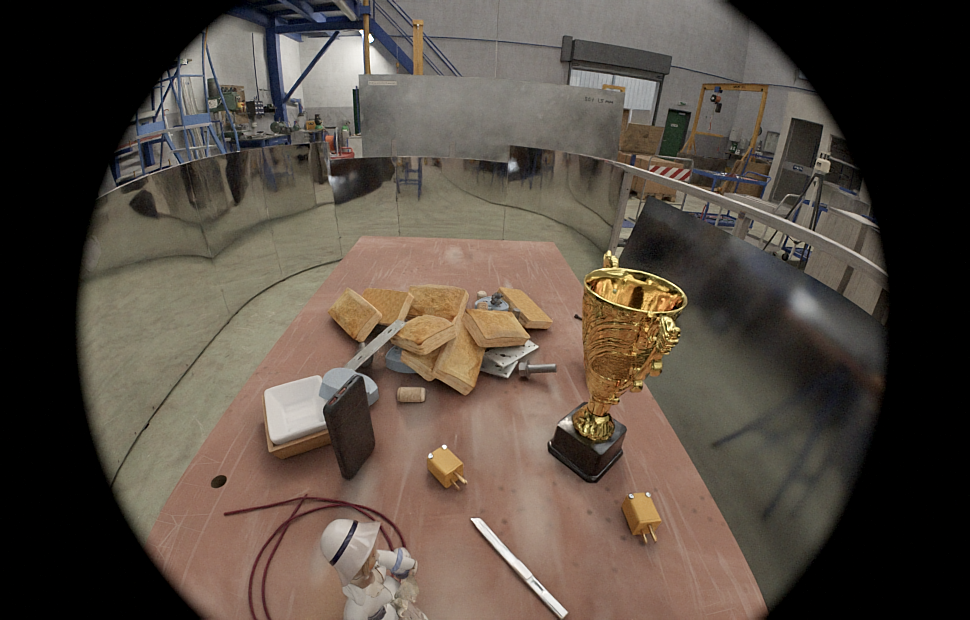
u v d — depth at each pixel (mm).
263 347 2074
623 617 322
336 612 315
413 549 379
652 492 452
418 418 549
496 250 1232
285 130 6644
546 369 622
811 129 6275
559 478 469
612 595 342
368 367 650
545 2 8673
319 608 316
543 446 514
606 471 473
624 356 369
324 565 354
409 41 8805
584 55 9246
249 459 461
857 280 2630
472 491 447
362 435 451
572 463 478
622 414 577
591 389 432
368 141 3730
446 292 718
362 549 172
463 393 596
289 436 446
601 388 416
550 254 1224
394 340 645
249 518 389
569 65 9589
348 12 5785
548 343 747
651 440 531
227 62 5228
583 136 4000
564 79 9827
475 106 3725
